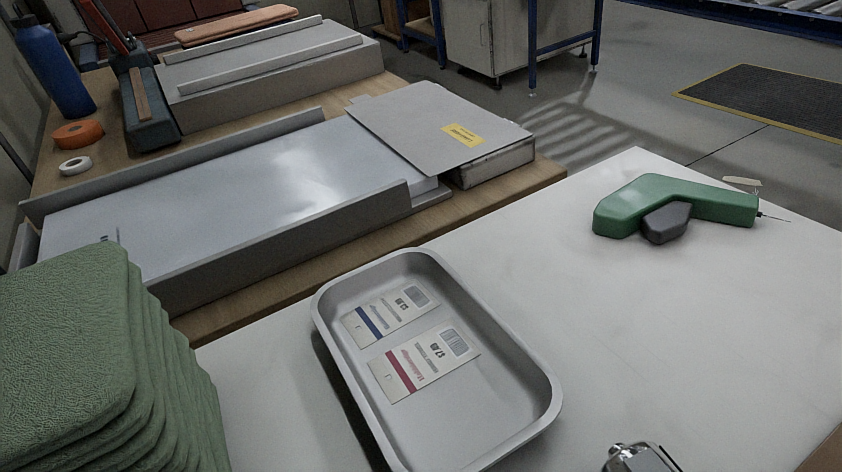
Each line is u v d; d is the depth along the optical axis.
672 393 0.380
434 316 0.471
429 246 0.564
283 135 0.889
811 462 0.324
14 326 0.286
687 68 3.024
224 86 1.035
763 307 0.433
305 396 0.425
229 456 0.390
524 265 0.516
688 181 0.548
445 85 3.371
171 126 0.966
